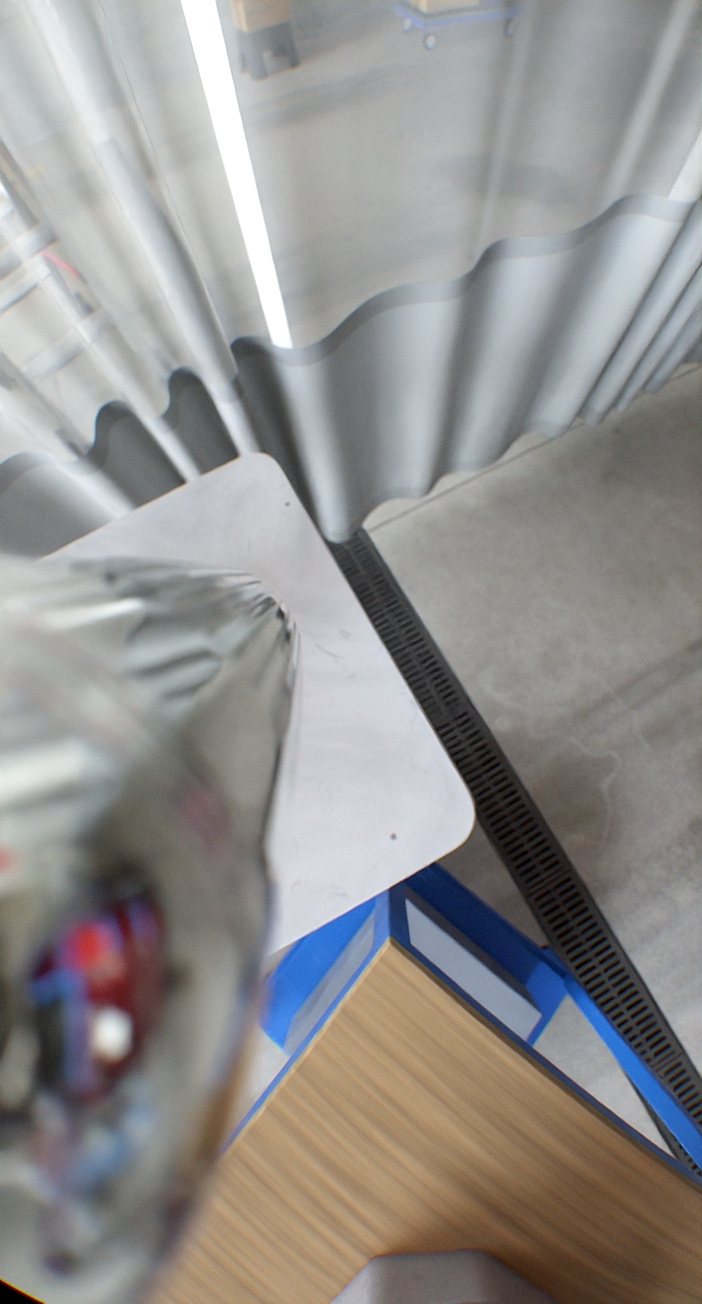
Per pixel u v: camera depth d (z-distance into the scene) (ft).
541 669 3.833
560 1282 0.926
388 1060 1.127
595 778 3.537
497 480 4.432
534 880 3.346
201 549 1.651
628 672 3.776
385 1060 1.127
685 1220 0.951
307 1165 1.057
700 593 3.948
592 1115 1.054
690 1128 1.489
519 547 4.194
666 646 3.822
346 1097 1.105
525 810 3.504
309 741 1.414
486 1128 1.062
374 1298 0.864
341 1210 1.018
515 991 2.463
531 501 4.336
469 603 4.056
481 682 3.832
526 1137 1.049
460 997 1.196
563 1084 1.107
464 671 3.870
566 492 4.344
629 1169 1.006
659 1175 0.994
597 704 3.713
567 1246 0.956
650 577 4.024
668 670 3.759
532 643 3.907
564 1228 0.972
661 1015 3.012
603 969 3.164
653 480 4.330
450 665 3.896
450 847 1.295
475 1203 1.007
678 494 4.266
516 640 3.924
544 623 3.955
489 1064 1.109
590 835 3.412
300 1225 1.010
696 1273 0.897
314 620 1.537
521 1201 1.001
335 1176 1.046
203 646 0.204
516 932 2.873
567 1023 3.034
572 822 3.450
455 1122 1.072
